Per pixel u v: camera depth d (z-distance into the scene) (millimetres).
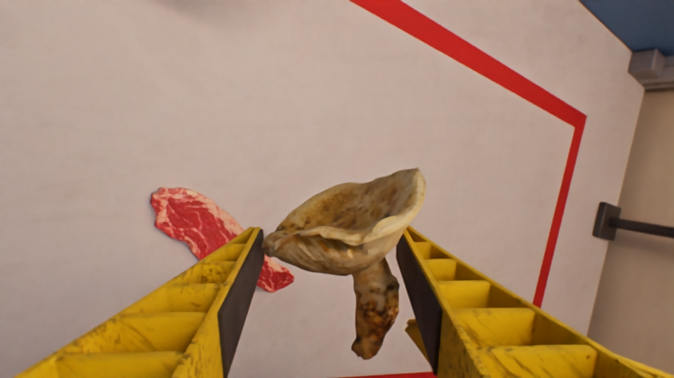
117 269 296
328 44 367
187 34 302
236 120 330
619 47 653
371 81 398
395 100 417
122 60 281
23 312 269
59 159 269
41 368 72
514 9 500
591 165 653
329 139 380
